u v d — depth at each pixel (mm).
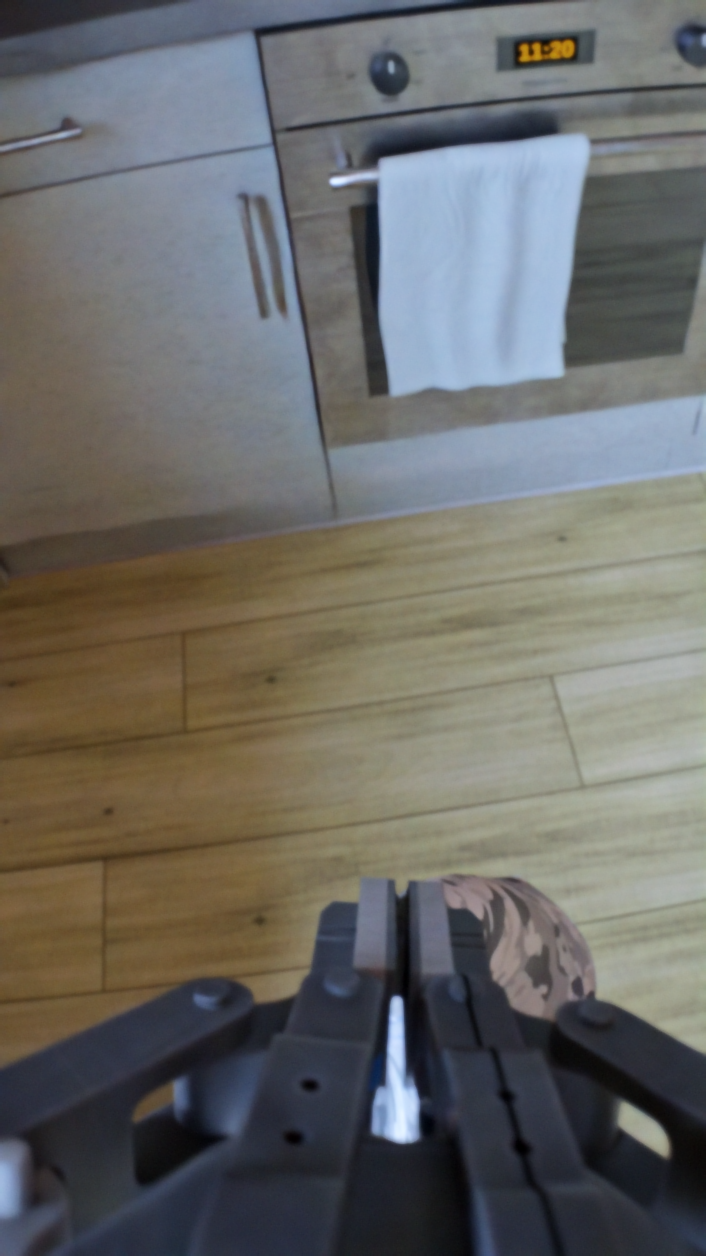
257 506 1542
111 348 1174
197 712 1406
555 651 1400
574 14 846
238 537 1597
